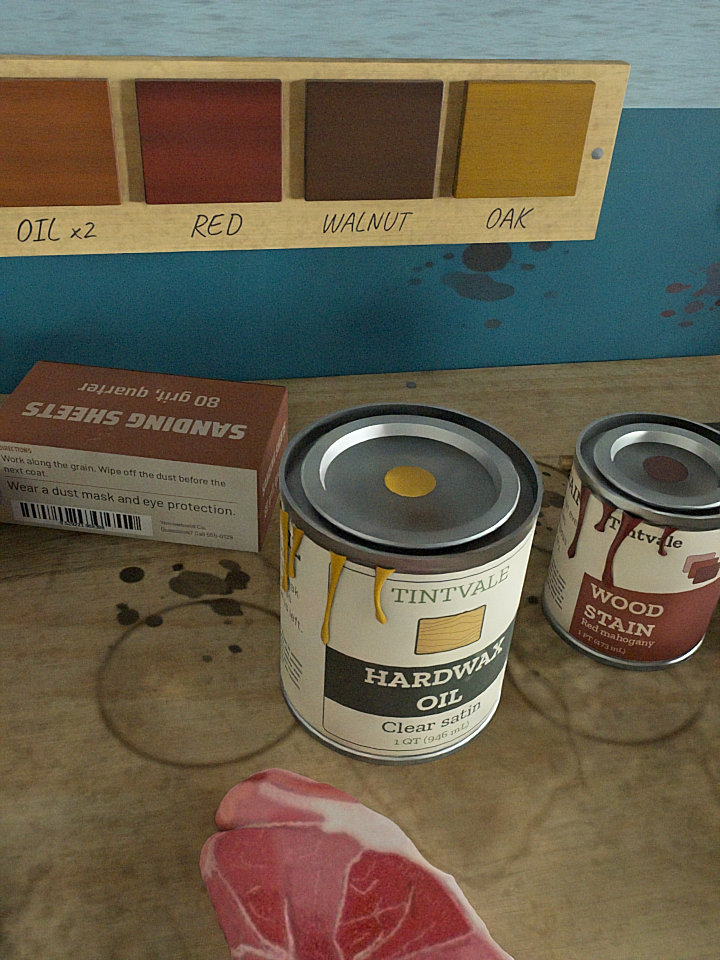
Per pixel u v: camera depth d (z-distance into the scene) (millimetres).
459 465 403
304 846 371
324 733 421
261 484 504
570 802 408
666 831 399
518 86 568
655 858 388
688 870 385
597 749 431
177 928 354
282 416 549
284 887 357
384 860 369
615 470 439
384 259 644
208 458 495
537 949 355
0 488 520
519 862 384
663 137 629
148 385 550
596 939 359
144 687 446
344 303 658
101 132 538
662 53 595
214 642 472
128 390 545
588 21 574
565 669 470
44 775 405
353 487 387
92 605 488
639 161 636
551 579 489
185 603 493
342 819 382
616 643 464
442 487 388
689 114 623
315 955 337
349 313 664
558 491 589
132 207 575
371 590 357
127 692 443
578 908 369
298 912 349
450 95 571
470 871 379
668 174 646
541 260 668
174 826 388
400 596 356
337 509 366
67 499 518
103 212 573
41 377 551
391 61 555
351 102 554
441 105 566
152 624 479
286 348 671
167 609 488
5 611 481
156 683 449
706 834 398
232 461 494
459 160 589
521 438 635
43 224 571
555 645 482
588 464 453
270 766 414
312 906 351
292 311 654
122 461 498
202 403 537
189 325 645
